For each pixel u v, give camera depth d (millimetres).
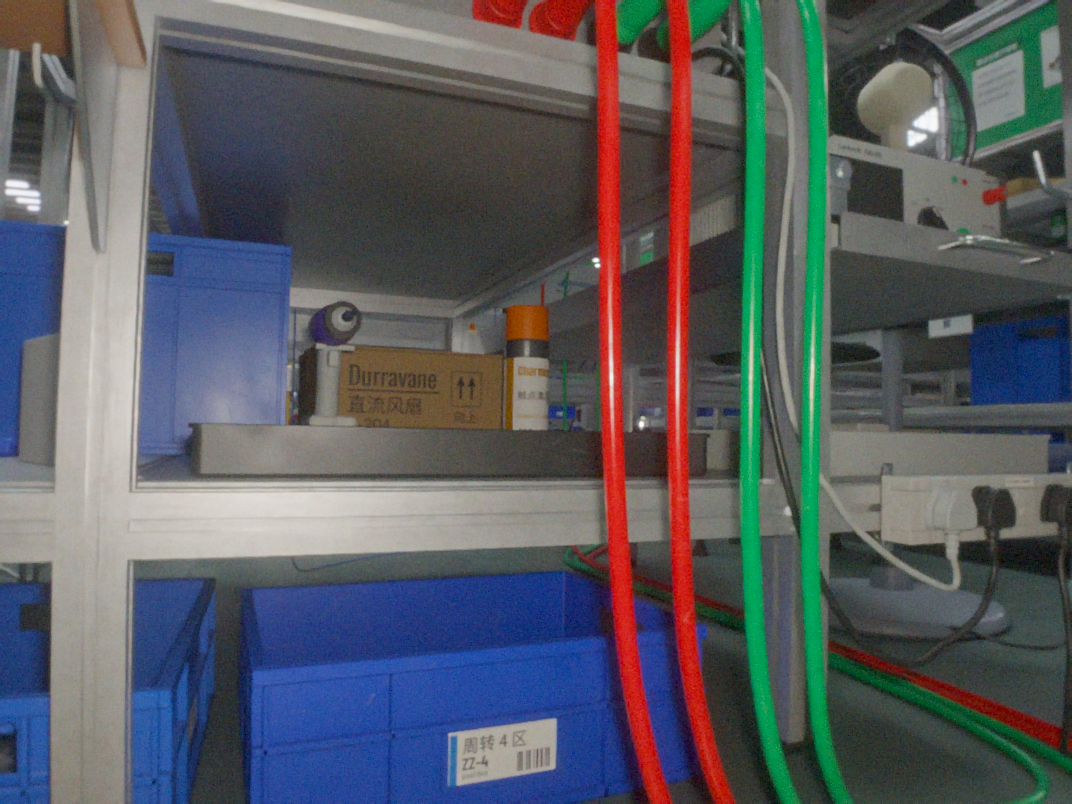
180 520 454
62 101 1398
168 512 445
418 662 576
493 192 917
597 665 647
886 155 747
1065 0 826
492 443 606
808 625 474
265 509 466
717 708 876
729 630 1237
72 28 339
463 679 598
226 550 457
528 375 1025
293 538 472
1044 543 2303
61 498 424
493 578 908
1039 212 2466
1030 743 746
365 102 666
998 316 2274
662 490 571
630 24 597
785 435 629
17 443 770
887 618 1201
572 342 1364
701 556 2000
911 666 597
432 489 530
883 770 707
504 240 1147
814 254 466
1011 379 1947
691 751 680
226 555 457
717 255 798
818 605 471
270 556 1863
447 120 704
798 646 615
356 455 566
